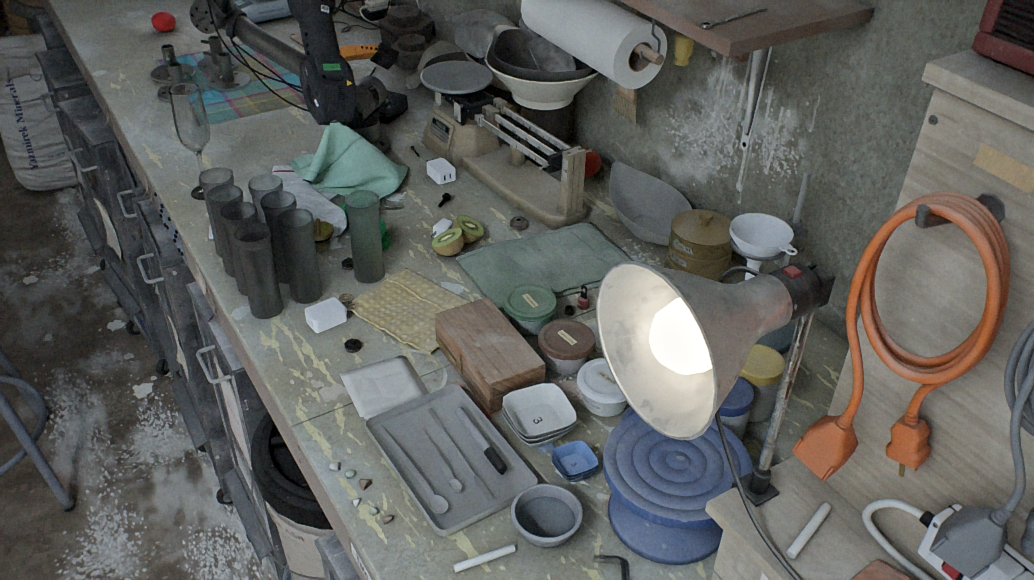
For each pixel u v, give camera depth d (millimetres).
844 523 897
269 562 1999
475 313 1367
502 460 1190
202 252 1580
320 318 1404
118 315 2870
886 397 829
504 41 1794
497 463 1182
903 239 758
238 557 2163
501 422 1272
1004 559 747
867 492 890
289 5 1727
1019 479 664
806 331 790
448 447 1230
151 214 1933
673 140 1650
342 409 1285
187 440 2457
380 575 1069
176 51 2261
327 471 1194
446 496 1163
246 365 1474
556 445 1239
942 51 1135
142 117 1976
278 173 1783
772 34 1113
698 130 1581
